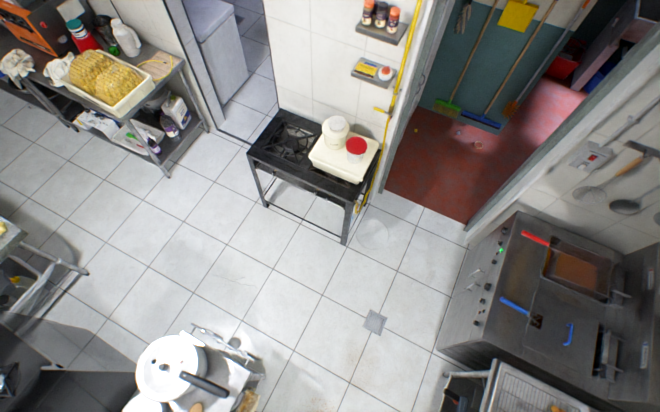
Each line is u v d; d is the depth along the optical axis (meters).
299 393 2.342
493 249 2.105
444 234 2.898
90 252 2.783
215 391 1.372
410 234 2.894
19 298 2.360
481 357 1.958
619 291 1.710
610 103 1.427
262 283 2.686
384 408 2.309
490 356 1.856
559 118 3.505
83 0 2.554
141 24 2.544
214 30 2.867
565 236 1.931
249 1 4.325
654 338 1.480
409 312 2.600
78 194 3.027
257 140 2.335
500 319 1.718
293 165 2.244
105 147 3.263
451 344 2.062
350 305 2.618
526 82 2.817
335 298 2.640
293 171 2.223
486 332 1.689
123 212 2.952
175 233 2.869
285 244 2.837
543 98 3.629
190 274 2.711
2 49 2.770
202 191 3.057
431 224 2.939
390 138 2.212
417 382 2.383
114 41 2.630
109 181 3.092
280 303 2.617
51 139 3.298
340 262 2.773
